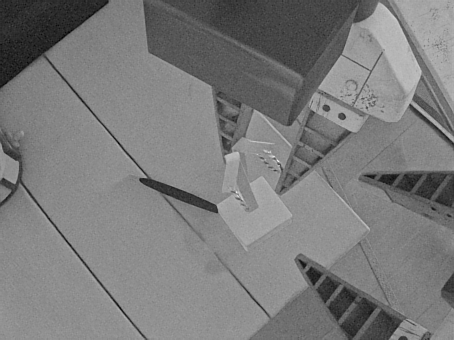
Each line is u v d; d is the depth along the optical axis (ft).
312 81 0.719
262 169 2.334
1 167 2.183
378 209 5.752
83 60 2.474
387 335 0.927
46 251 2.286
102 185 2.341
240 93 0.746
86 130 2.399
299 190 2.309
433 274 5.583
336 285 1.024
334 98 1.071
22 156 2.382
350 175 5.842
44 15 2.511
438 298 5.529
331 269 5.630
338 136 1.133
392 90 0.975
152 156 2.362
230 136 1.264
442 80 2.441
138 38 2.489
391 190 1.036
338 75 1.005
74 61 2.474
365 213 5.747
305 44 0.682
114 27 2.506
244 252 2.260
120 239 2.287
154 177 2.342
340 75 1.003
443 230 5.679
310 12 0.705
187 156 2.357
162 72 2.447
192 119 2.393
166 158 2.358
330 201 2.295
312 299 5.570
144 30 2.497
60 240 2.294
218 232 2.281
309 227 2.274
